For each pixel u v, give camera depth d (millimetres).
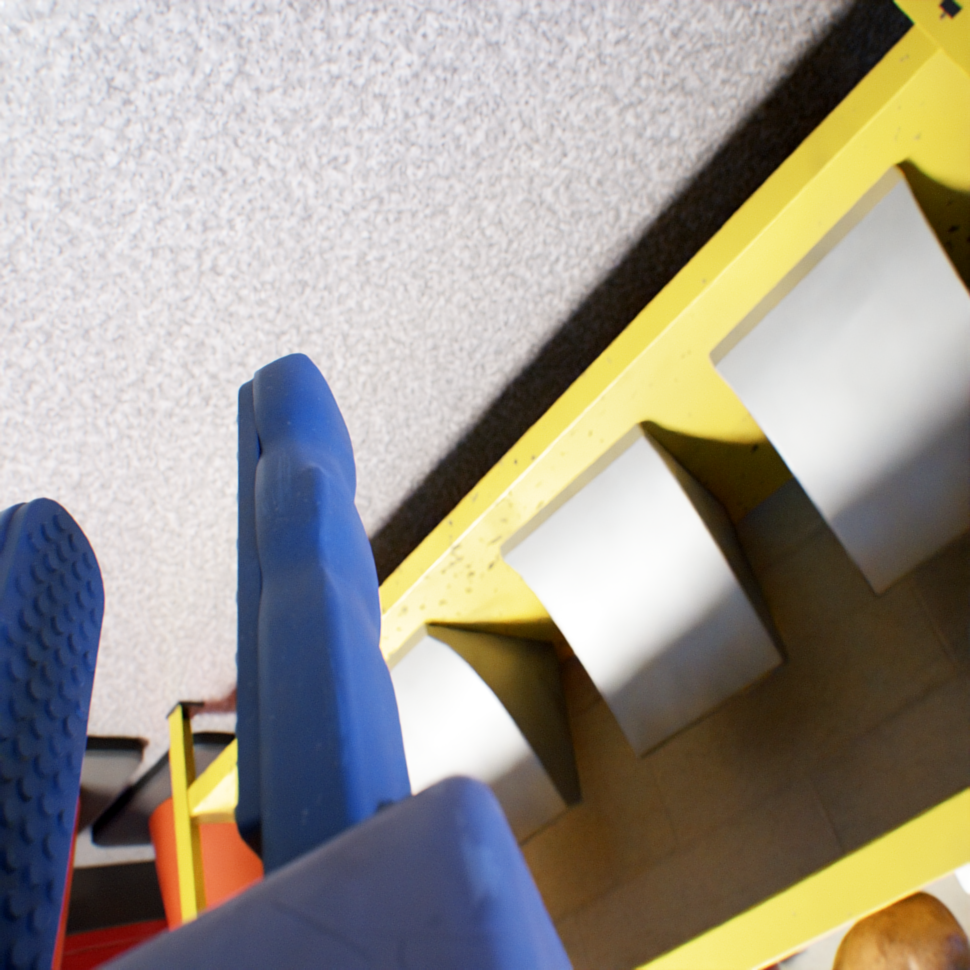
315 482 97
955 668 795
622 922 999
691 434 764
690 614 773
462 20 519
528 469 694
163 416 672
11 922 86
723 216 765
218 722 1156
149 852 1453
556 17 543
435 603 820
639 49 589
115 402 640
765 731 919
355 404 755
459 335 741
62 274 538
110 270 551
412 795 54
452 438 859
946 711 792
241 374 671
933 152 585
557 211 675
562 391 876
